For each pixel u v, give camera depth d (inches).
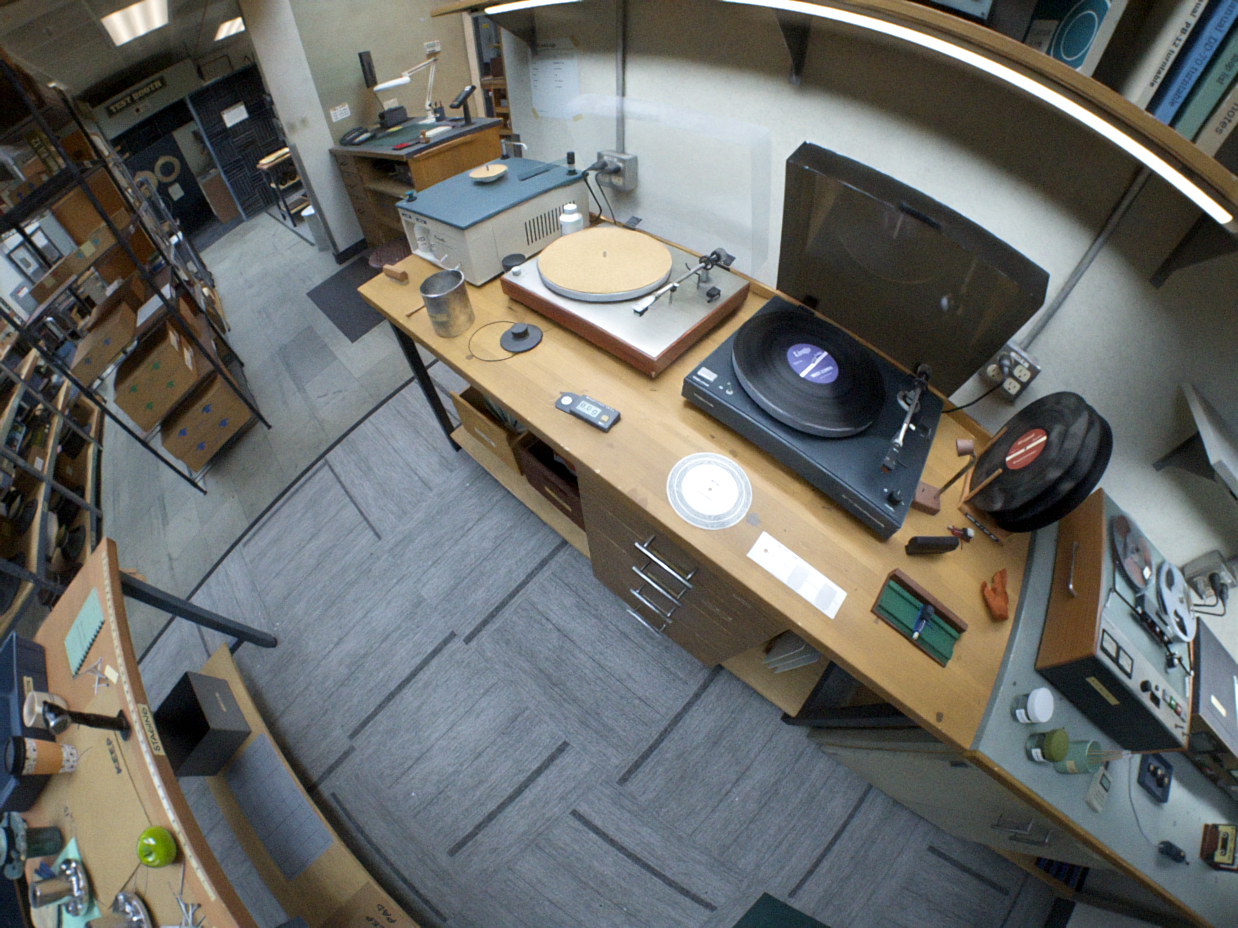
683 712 49.31
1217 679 11.00
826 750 41.79
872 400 26.01
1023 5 7.30
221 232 149.75
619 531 35.33
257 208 148.17
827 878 35.75
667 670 52.17
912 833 37.29
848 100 19.77
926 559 24.21
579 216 37.65
